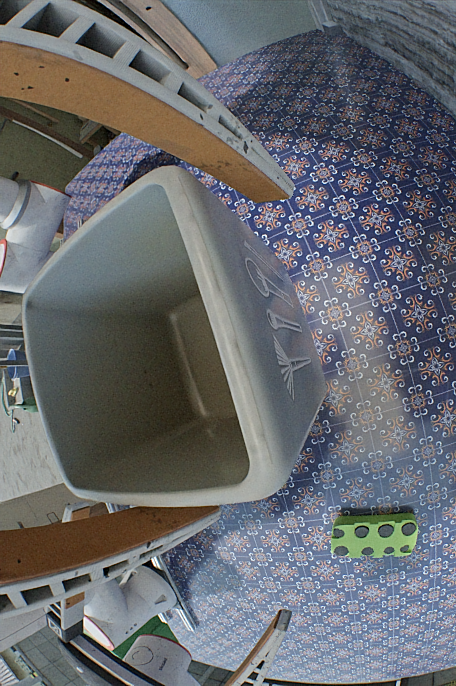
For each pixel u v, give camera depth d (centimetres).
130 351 13.0
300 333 10.6
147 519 6.4
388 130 31.5
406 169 31.2
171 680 14.6
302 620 37.3
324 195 37.5
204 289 5.0
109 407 10.8
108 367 11.5
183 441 11.8
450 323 30.0
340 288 37.0
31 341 8.3
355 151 34.6
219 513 7.7
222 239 5.7
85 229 6.5
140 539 5.6
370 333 35.2
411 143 30.1
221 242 5.5
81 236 6.6
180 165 50.4
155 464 8.9
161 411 13.6
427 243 31.0
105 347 11.6
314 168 38.0
